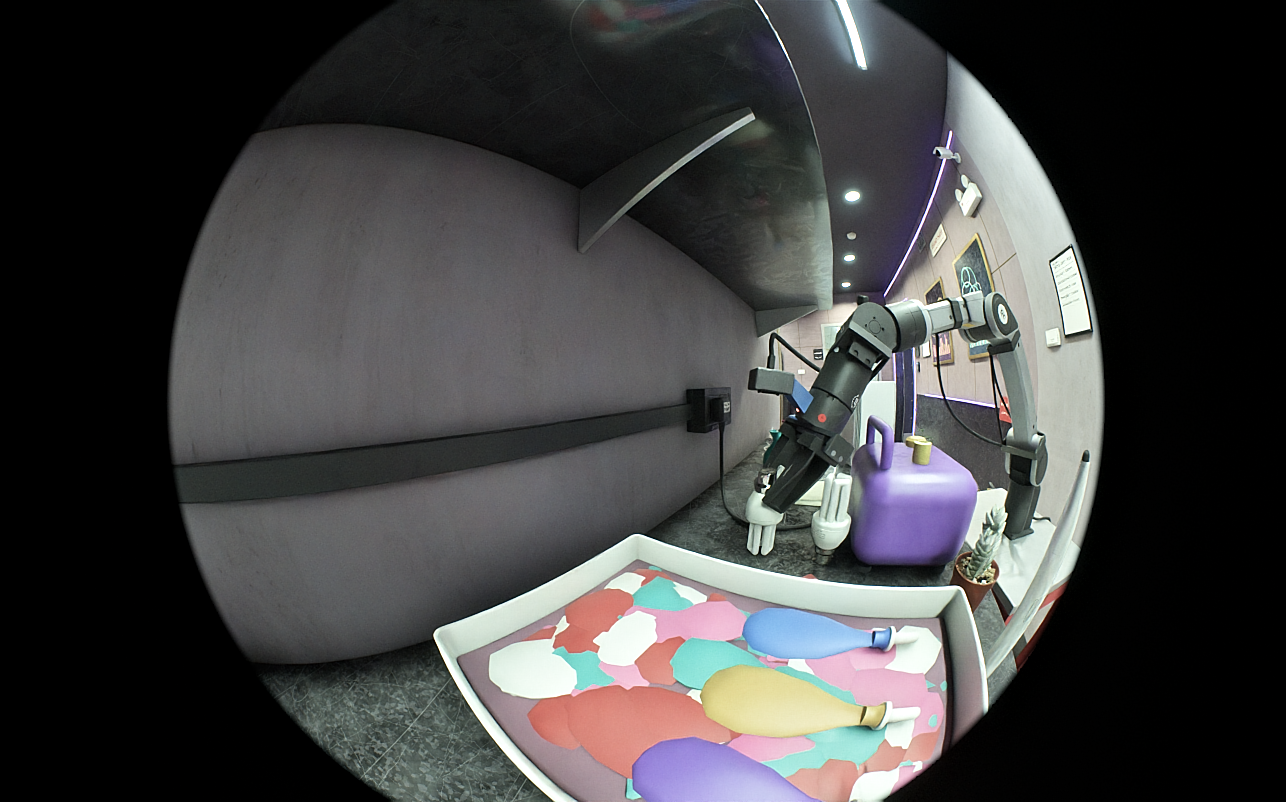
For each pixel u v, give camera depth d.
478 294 0.181
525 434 0.204
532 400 0.224
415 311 0.143
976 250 0.514
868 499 0.186
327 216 0.069
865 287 3.200
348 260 0.095
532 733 0.055
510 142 0.156
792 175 0.200
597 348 0.283
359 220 0.092
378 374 0.125
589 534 0.272
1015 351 0.098
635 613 0.159
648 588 0.188
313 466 0.078
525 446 0.204
